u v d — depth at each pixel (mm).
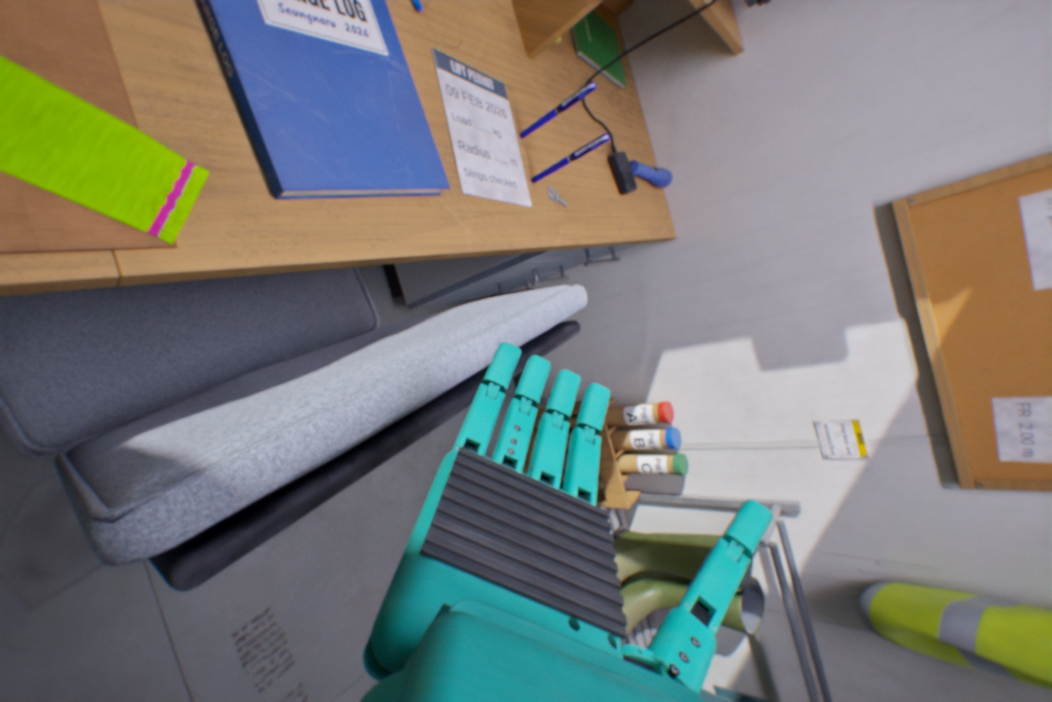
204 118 370
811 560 1123
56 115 296
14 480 728
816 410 1040
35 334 460
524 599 135
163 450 243
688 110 1072
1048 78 717
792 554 1061
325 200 437
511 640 75
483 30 686
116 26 336
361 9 486
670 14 1050
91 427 485
